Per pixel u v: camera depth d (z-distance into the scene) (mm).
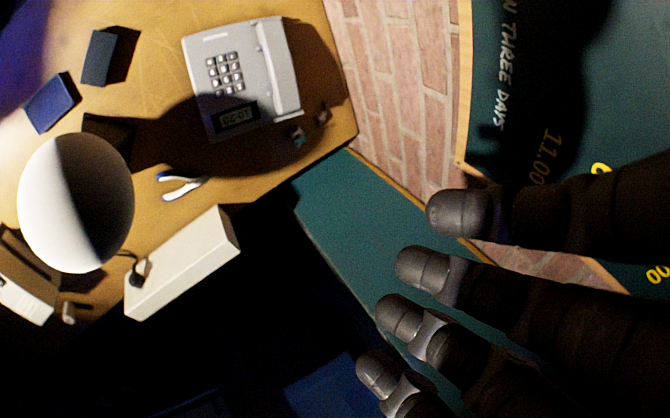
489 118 258
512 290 76
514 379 57
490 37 188
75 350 1270
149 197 434
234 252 491
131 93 311
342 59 506
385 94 460
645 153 93
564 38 120
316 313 2087
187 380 1795
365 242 557
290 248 2286
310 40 448
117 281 468
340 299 2118
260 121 426
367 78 475
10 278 164
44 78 177
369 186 664
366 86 498
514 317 70
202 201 521
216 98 368
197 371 1859
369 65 442
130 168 378
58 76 192
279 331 2041
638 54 64
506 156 266
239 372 1815
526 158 237
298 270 2427
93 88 257
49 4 113
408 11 276
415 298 443
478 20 185
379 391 106
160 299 436
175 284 441
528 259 341
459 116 305
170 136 401
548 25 126
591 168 159
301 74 485
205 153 465
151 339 1879
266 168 574
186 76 359
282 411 1520
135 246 464
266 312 2201
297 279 2362
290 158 597
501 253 406
